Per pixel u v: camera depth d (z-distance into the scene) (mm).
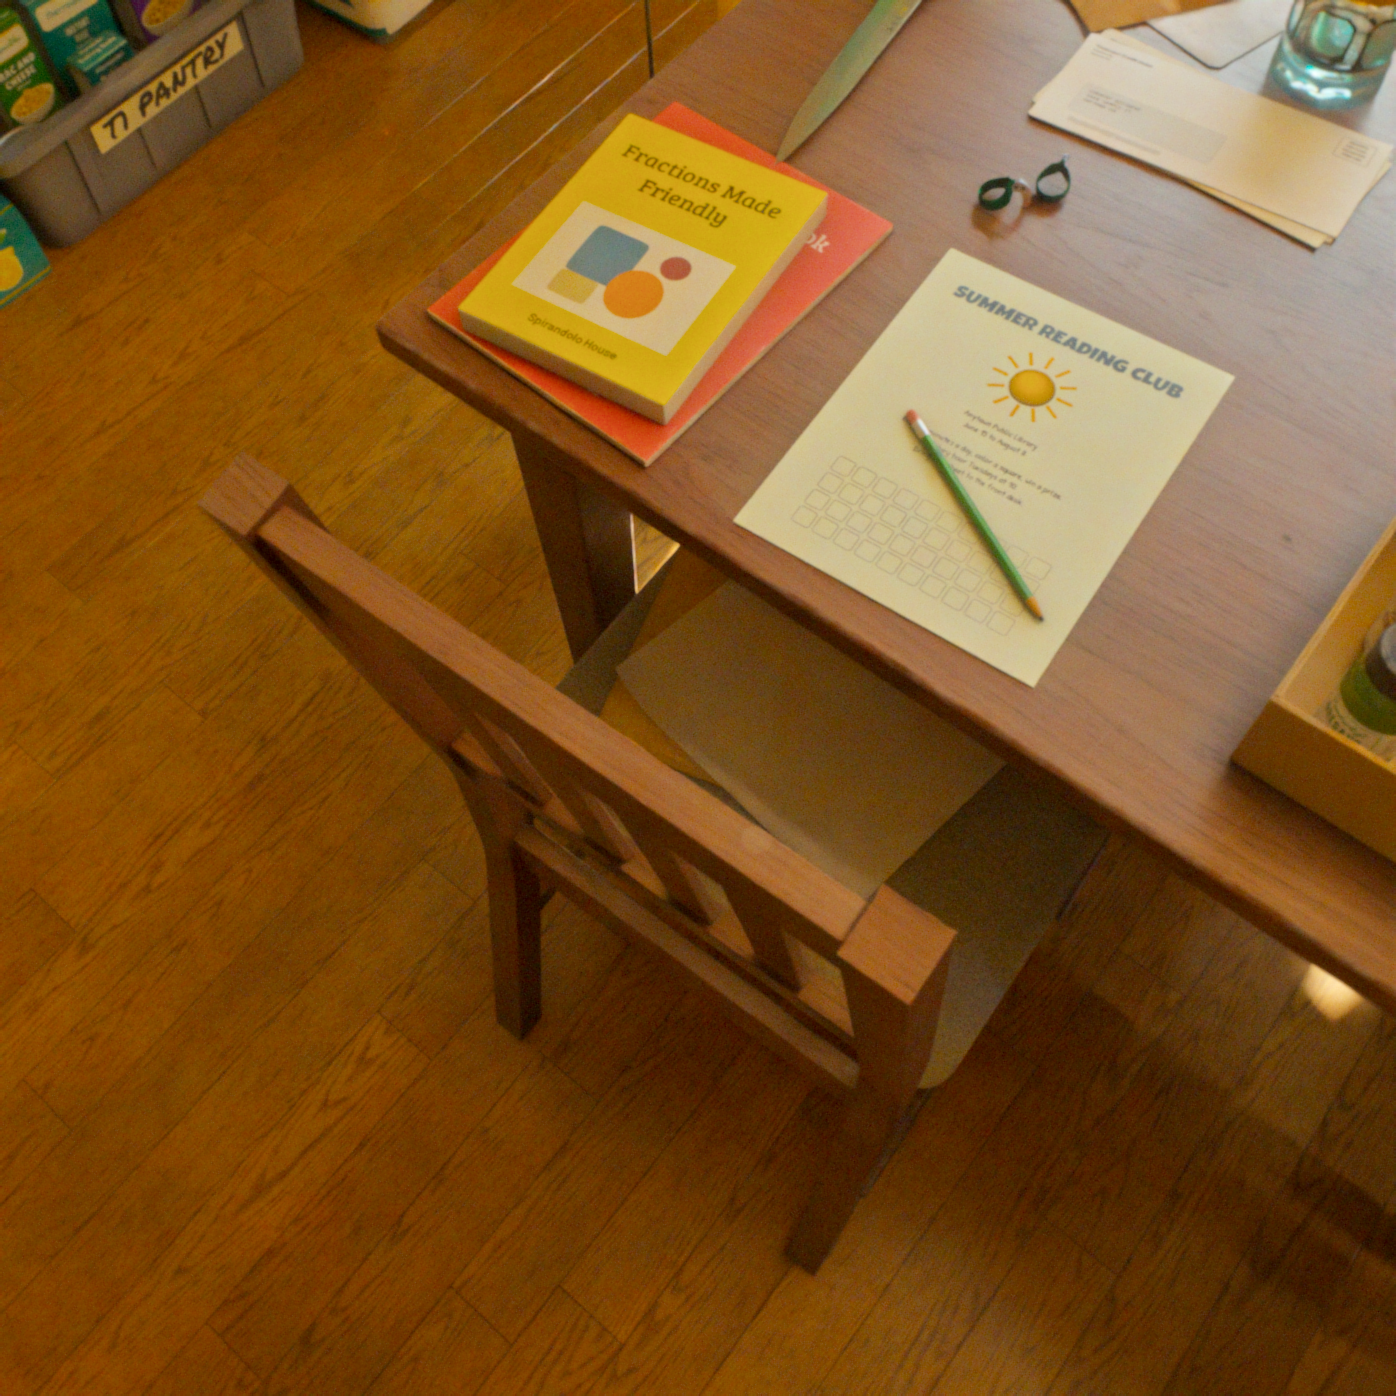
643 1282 1405
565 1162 1464
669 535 950
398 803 1669
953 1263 1397
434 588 1810
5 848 1671
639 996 1542
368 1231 1443
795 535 918
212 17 2061
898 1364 1357
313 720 1729
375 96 2262
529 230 1022
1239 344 973
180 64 2084
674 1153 1462
